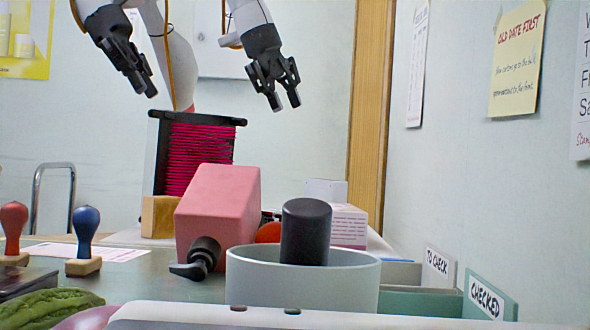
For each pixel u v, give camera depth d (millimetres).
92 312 260
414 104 1229
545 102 587
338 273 293
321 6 2814
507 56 698
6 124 2827
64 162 2619
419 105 1176
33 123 2827
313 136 2823
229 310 193
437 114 1036
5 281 600
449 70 971
